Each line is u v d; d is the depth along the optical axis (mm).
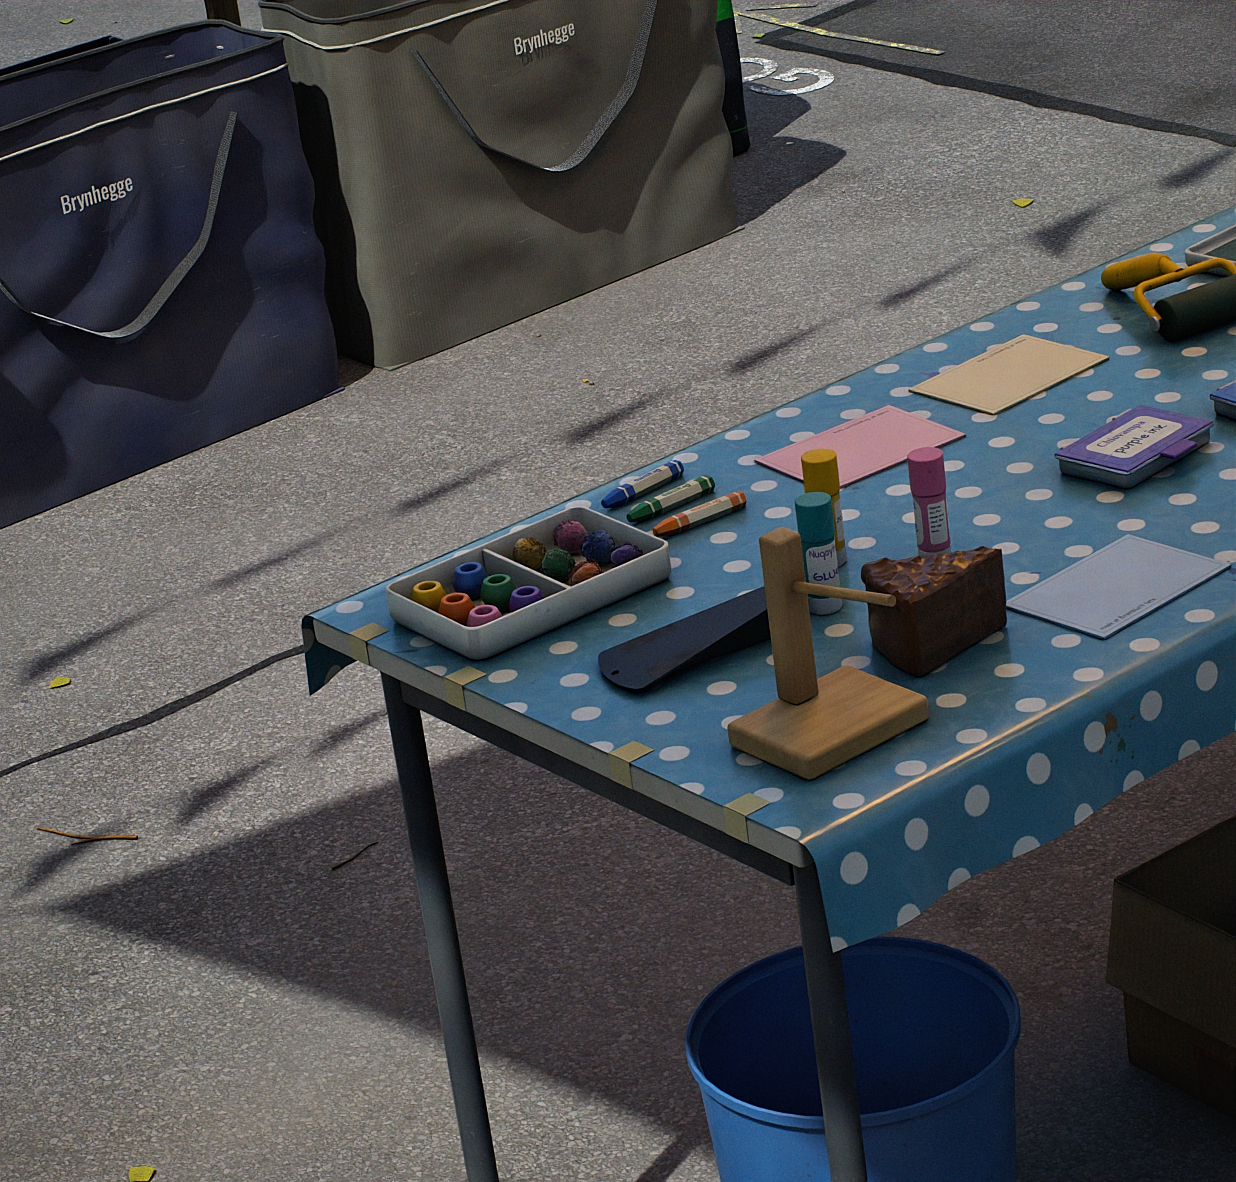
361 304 5399
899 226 5711
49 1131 3590
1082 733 2594
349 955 3832
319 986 3781
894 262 5563
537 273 5540
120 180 5021
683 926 3797
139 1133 3565
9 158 4898
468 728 2839
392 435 5176
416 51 5260
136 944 3914
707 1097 2966
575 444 5056
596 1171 3401
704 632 2734
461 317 5469
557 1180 3396
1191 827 3849
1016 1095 3426
